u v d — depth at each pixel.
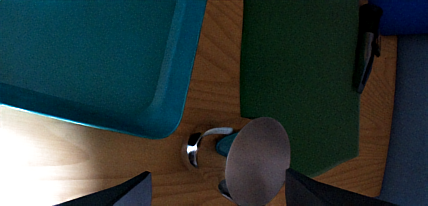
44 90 0.269
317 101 0.464
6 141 0.255
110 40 0.299
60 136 0.280
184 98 0.309
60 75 0.276
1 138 0.252
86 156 0.293
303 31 0.442
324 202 0.100
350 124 0.519
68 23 0.278
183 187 0.348
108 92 0.300
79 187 0.289
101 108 0.297
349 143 0.520
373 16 0.503
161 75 0.327
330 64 0.480
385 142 0.610
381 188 0.620
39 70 0.266
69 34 0.279
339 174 0.511
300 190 0.127
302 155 0.449
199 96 0.354
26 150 0.264
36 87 0.266
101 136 0.300
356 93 0.526
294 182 0.136
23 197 0.262
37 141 0.269
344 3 0.502
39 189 0.270
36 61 0.265
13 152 0.258
